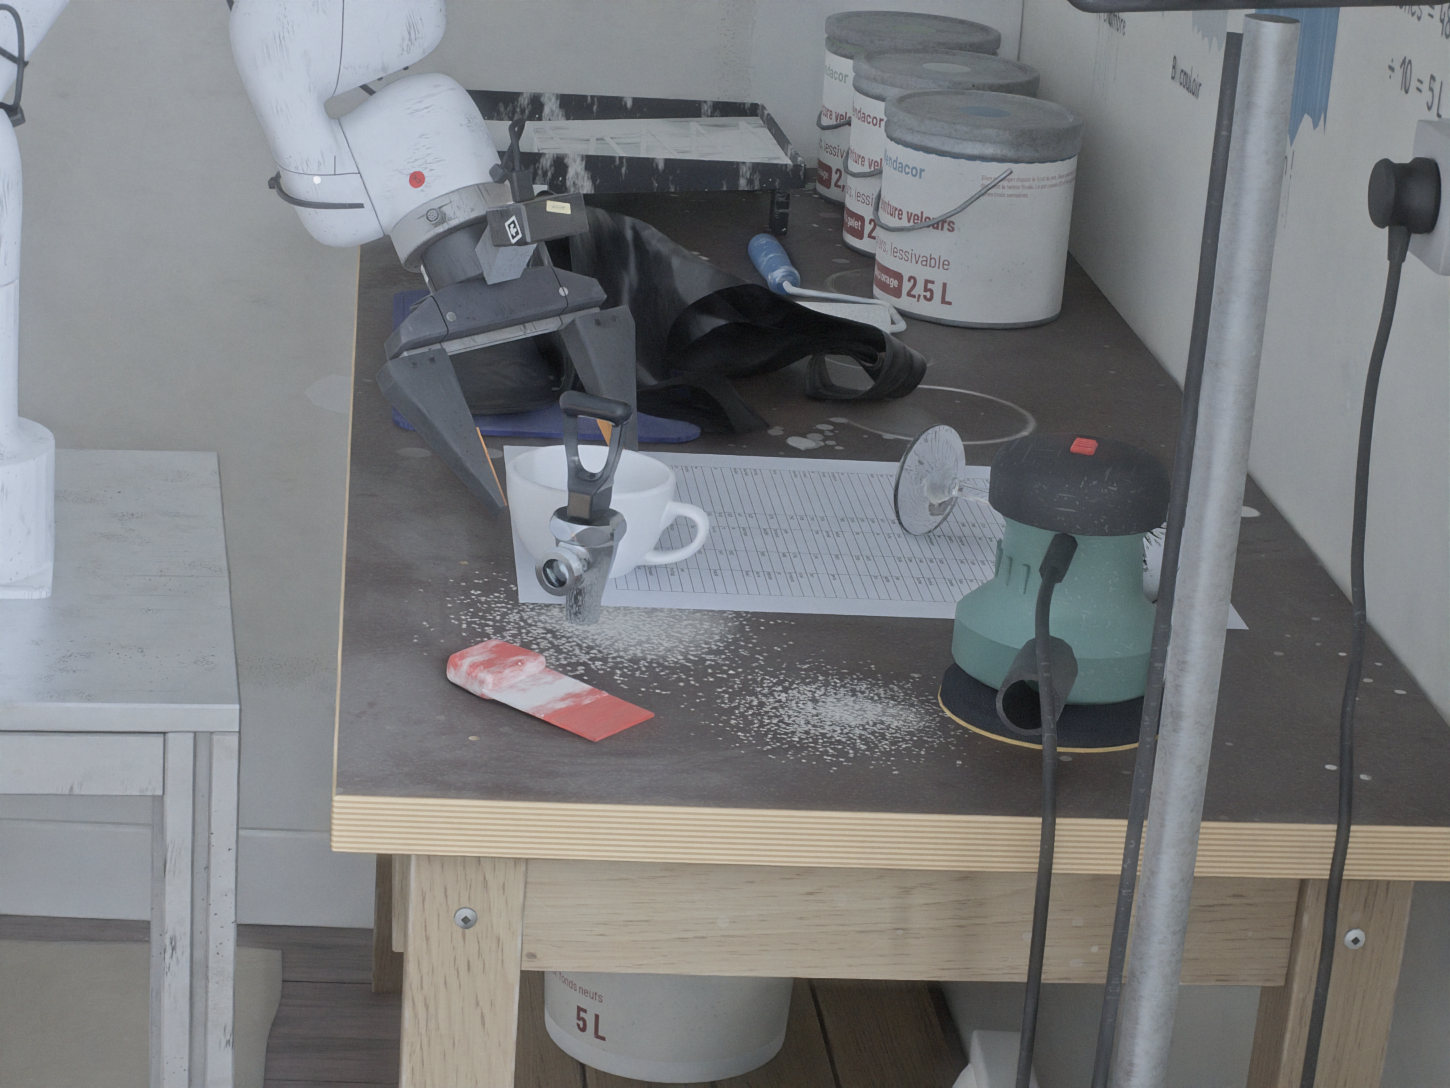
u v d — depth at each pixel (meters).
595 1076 2.546
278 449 3.113
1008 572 1.704
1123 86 2.631
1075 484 1.664
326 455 3.120
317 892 3.248
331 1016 3.080
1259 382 2.199
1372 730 1.748
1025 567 1.692
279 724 3.201
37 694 1.726
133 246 3.039
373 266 2.551
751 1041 2.558
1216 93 2.338
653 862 1.593
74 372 3.071
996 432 2.238
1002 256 2.484
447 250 1.922
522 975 2.705
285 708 3.196
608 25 3.014
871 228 2.687
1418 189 1.700
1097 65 2.729
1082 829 1.606
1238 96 1.344
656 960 1.676
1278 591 1.959
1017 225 2.479
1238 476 1.389
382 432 2.134
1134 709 1.709
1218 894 1.693
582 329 1.953
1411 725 1.759
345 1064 2.991
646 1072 2.539
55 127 2.996
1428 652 1.826
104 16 2.968
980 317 2.497
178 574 1.922
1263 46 1.331
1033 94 2.684
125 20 2.971
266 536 3.140
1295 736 1.732
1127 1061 1.476
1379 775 1.687
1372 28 1.971
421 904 1.641
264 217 3.041
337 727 1.649
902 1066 2.599
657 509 1.870
